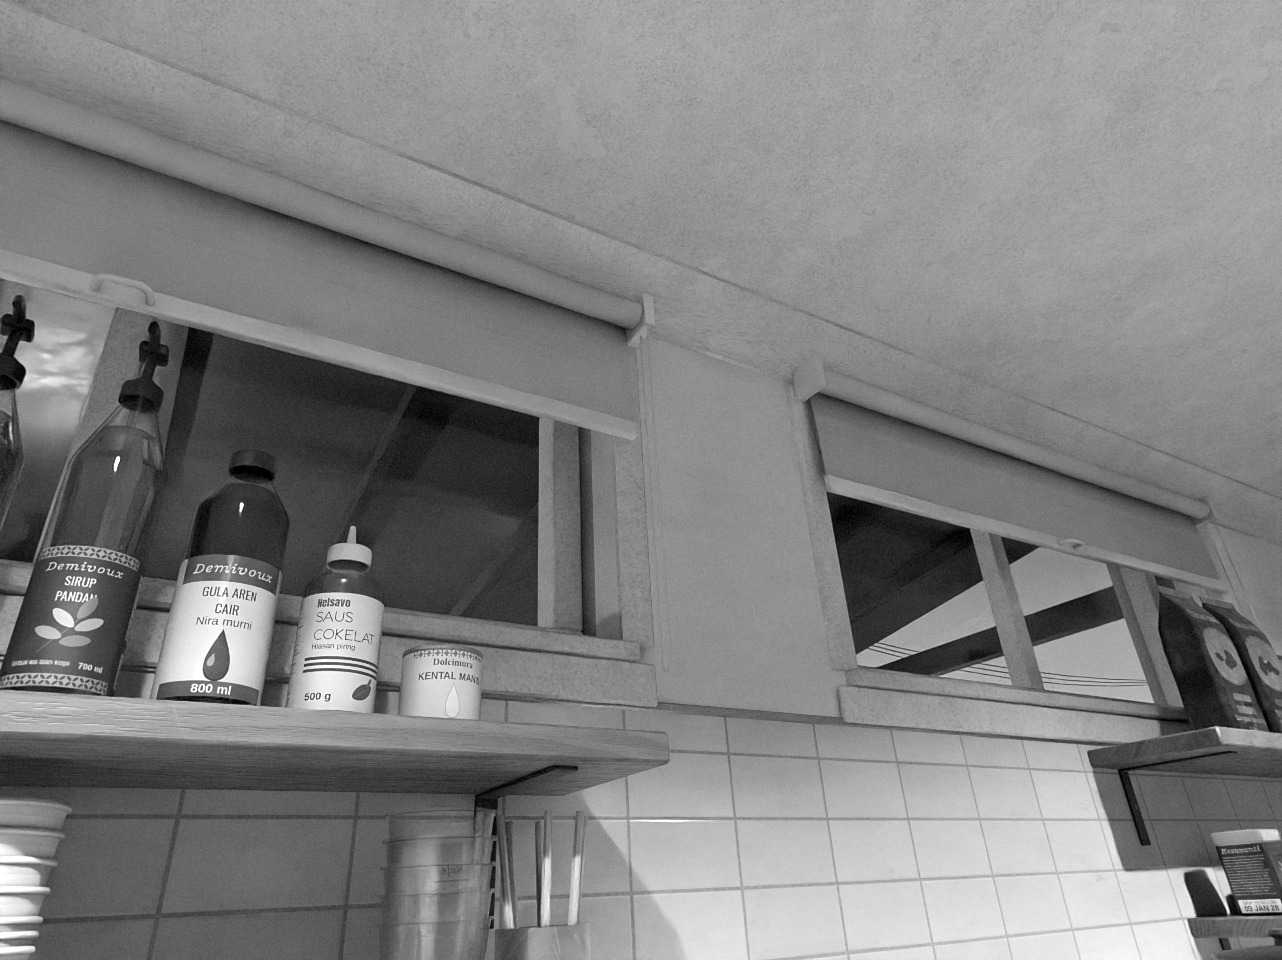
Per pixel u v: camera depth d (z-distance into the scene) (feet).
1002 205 3.959
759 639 3.713
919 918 3.478
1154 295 4.630
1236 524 7.046
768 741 3.476
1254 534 7.169
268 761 2.016
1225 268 4.456
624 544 3.509
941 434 5.126
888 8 3.050
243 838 2.354
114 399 3.029
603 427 3.614
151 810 2.271
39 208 2.757
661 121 3.436
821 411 4.565
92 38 2.963
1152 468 6.376
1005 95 3.411
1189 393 5.587
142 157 2.954
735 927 3.023
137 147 2.933
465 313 3.527
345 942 2.371
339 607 2.337
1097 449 6.036
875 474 4.546
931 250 4.211
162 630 2.453
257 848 2.361
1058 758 4.435
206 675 2.058
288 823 2.428
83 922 2.096
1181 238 4.229
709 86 3.301
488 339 3.525
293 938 2.311
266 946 2.271
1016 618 5.383
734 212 3.909
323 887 2.403
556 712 3.030
